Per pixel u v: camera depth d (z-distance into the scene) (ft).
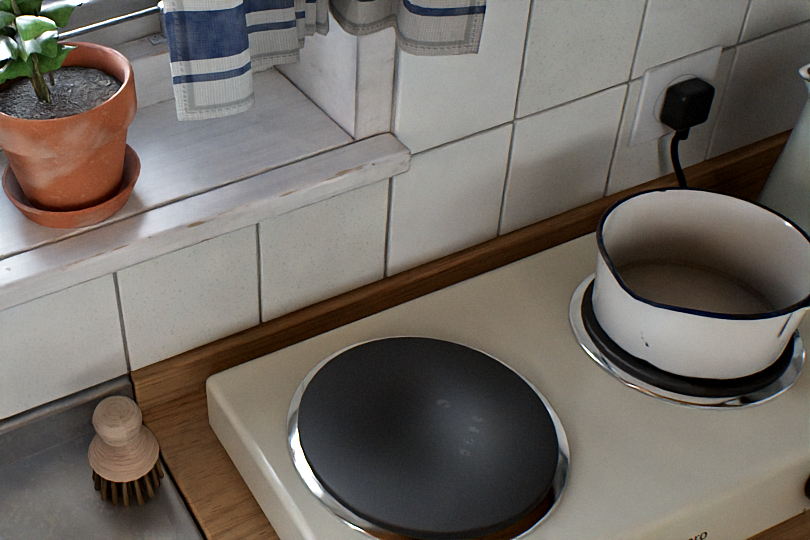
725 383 2.411
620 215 2.622
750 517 2.295
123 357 2.791
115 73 2.540
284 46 2.301
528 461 2.304
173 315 2.772
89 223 2.522
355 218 2.825
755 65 3.094
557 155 2.989
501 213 3.053
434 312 2.754
